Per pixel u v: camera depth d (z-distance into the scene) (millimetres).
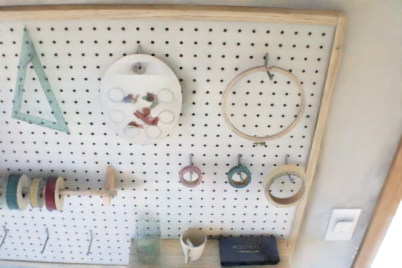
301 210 1032
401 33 804
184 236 1033
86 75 822
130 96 821
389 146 964
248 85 841
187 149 928
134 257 1040
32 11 739
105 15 748
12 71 813
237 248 1046
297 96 857
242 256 1027
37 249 1115
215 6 765
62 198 932
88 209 1028
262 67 786
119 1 765
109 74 793
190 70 821
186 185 934
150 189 992
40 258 1137
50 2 762
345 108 903
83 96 849
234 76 829
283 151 935
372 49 824
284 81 837
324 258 1191
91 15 748
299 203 1019
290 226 1073
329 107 901
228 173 931
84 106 862
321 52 802
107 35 777
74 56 799
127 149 926
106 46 789
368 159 985
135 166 953
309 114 881
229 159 945
